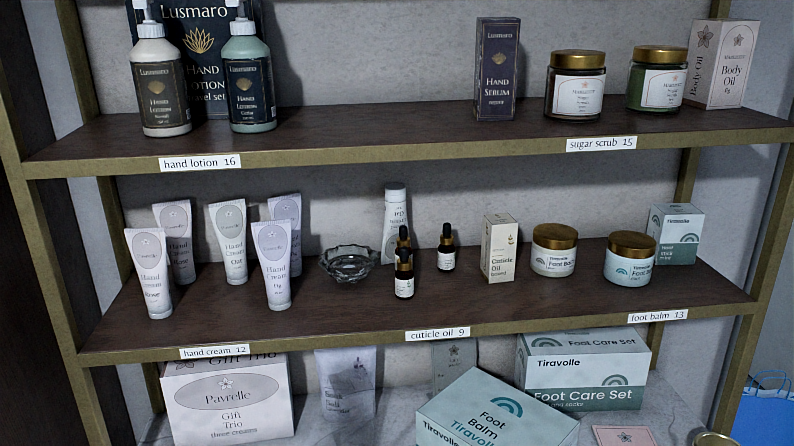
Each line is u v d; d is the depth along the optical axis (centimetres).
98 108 84.4
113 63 81.6
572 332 104.1
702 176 100.3
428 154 66.8
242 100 69.5
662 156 97.3
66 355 72.4
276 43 83.0
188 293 86.0
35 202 64.8
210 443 96.1
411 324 77.4
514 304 81.7
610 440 96.0
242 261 87.3
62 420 82.3
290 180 91.6
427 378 110.7
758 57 92.6
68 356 72.5
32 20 78.7
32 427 74.4
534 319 78.2
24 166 62.1
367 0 82.0
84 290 91.8
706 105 79.5
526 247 98.7
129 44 80.8
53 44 80.2
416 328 76.8
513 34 71.2
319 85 86.1
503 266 86.5
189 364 92.4
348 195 93.7
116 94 83.3
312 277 90.0
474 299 83.1
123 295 85.8
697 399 121.9
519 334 103.9
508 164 94.7
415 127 73.1
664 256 91.3
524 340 102.0
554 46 87.7
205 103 78.2
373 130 72.0
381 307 81.5
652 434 97.8
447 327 76.9
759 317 82.7
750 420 183.2
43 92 82.6
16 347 71.9
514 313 79.5
